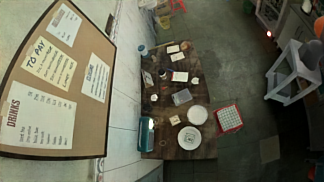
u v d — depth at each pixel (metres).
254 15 1.357
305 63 0.326
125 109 0.823
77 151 0.411
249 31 1.362
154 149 0.849
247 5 1.392
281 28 0.778
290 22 0.537
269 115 0.904
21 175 0.211
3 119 0.210
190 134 0.754
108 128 0.599
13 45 0.266
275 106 0.881
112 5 0.932
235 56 1.406
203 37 1.798
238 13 1.558
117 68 0.830
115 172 0.587
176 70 1.018
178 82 0.967
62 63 0.430
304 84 0.564
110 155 0.590
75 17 0.516
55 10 0.409
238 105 1.189
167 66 1.080
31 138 0.273
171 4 2.120
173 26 2.236
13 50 0.266
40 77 0.340
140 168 0.842
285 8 0.510
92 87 0.562
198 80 0.883
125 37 1.048
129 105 0.884
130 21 1.255
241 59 1.339
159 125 0.908
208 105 0.776
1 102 0.214
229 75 1.377
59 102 0.393
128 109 0.860
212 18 1.830
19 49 0.273
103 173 0.506
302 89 0.581
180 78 0.962
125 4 1.230
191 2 2.260
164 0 2.073
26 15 0.301
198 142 0.704
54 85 0.386
